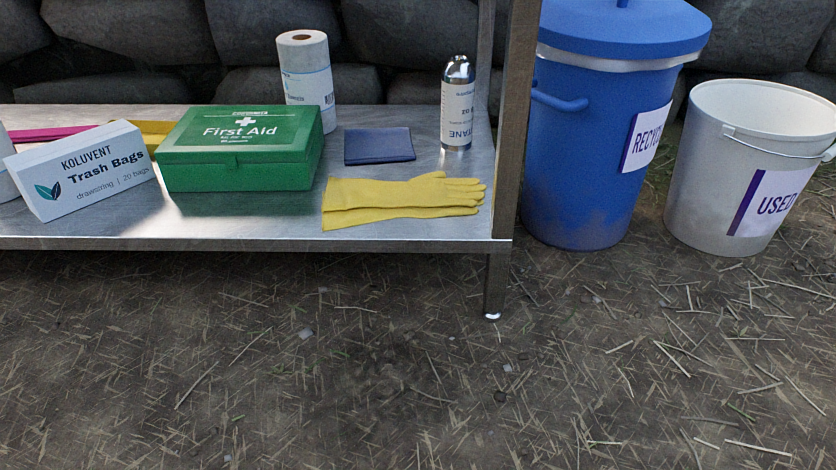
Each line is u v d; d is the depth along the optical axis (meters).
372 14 1.433
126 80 1.596
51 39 1.570
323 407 0.844
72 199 0.929
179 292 1.060
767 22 1.409
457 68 1.000
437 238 0.866
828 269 1.095
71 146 0.913
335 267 1.116
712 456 0.772
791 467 0.757
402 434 0.805
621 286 1.061
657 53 0.840
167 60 1.559
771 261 1.117
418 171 1.038
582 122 0.961
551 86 0.971
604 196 1.047
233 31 1.467
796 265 1.100
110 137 0.939
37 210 0.893
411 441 0.796
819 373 0.887
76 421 0.829
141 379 0.891
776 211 1.047
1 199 0.958
